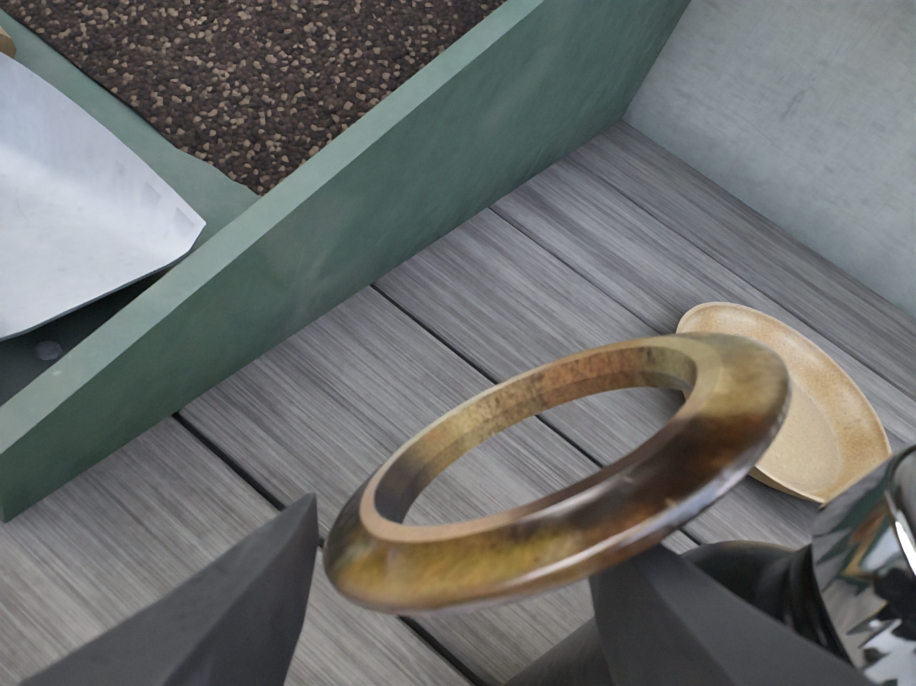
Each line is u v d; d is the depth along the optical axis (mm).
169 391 260
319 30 398
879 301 593
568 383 164
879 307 585
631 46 501
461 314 379
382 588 103
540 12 321
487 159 395
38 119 306
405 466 151
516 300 405
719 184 655
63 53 386
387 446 302
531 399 167
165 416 270
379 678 237
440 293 384
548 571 89
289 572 103
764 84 595
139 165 289
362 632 245
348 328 340
